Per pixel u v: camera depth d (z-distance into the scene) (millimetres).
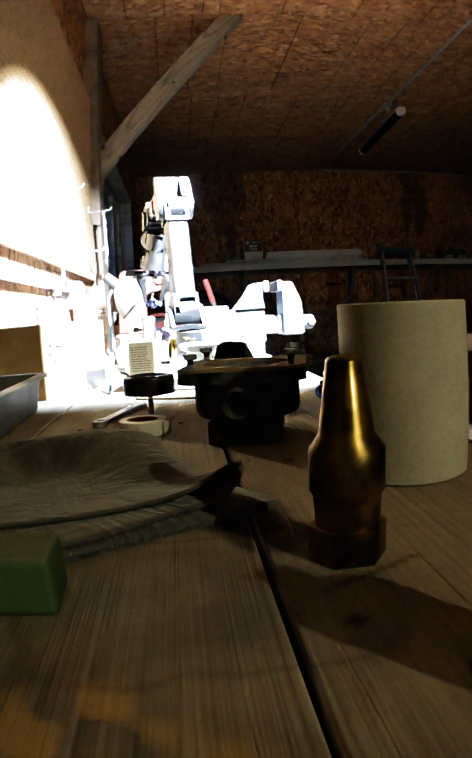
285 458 422
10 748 118
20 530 272
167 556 257
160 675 160
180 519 292
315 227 6552
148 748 123
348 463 222
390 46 3049
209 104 4126
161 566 246
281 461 415
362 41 3000
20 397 619
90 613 202
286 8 2592
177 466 377
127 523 279
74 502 317
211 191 6418
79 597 215
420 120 4551
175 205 1348
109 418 615
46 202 1637
